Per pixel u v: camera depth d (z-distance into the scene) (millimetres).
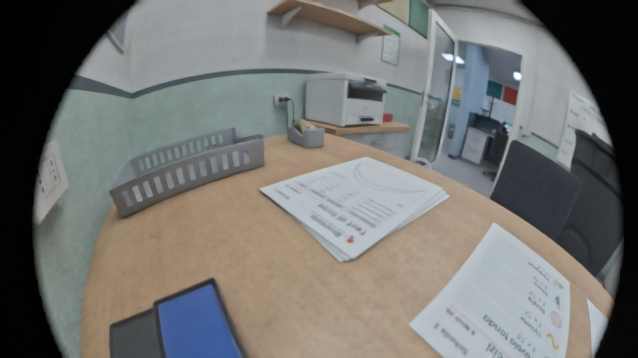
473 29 1274
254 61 977
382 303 177
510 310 157
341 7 1005
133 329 116
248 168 409
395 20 1339
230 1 590
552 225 531
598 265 349
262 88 1130
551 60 674
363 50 1400
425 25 1557
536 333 124
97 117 238
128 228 235
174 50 610
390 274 206
